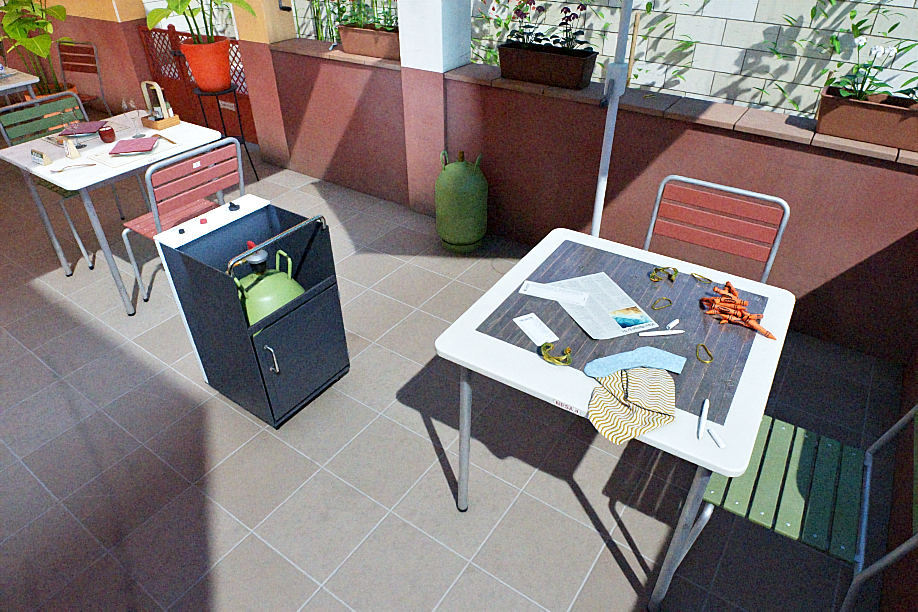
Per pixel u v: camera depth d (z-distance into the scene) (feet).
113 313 9.595
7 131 10.090
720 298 5.326
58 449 7.201
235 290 5.938
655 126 8.752
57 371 8.412
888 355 8.375
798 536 4.581
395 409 7.753
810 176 7.841
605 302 5.485
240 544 6.134
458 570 5.887
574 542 6.129
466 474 6.079
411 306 9.680
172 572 5.869
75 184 7.968
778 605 5.526
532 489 6.689
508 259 10.888
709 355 4.848
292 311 6.856
